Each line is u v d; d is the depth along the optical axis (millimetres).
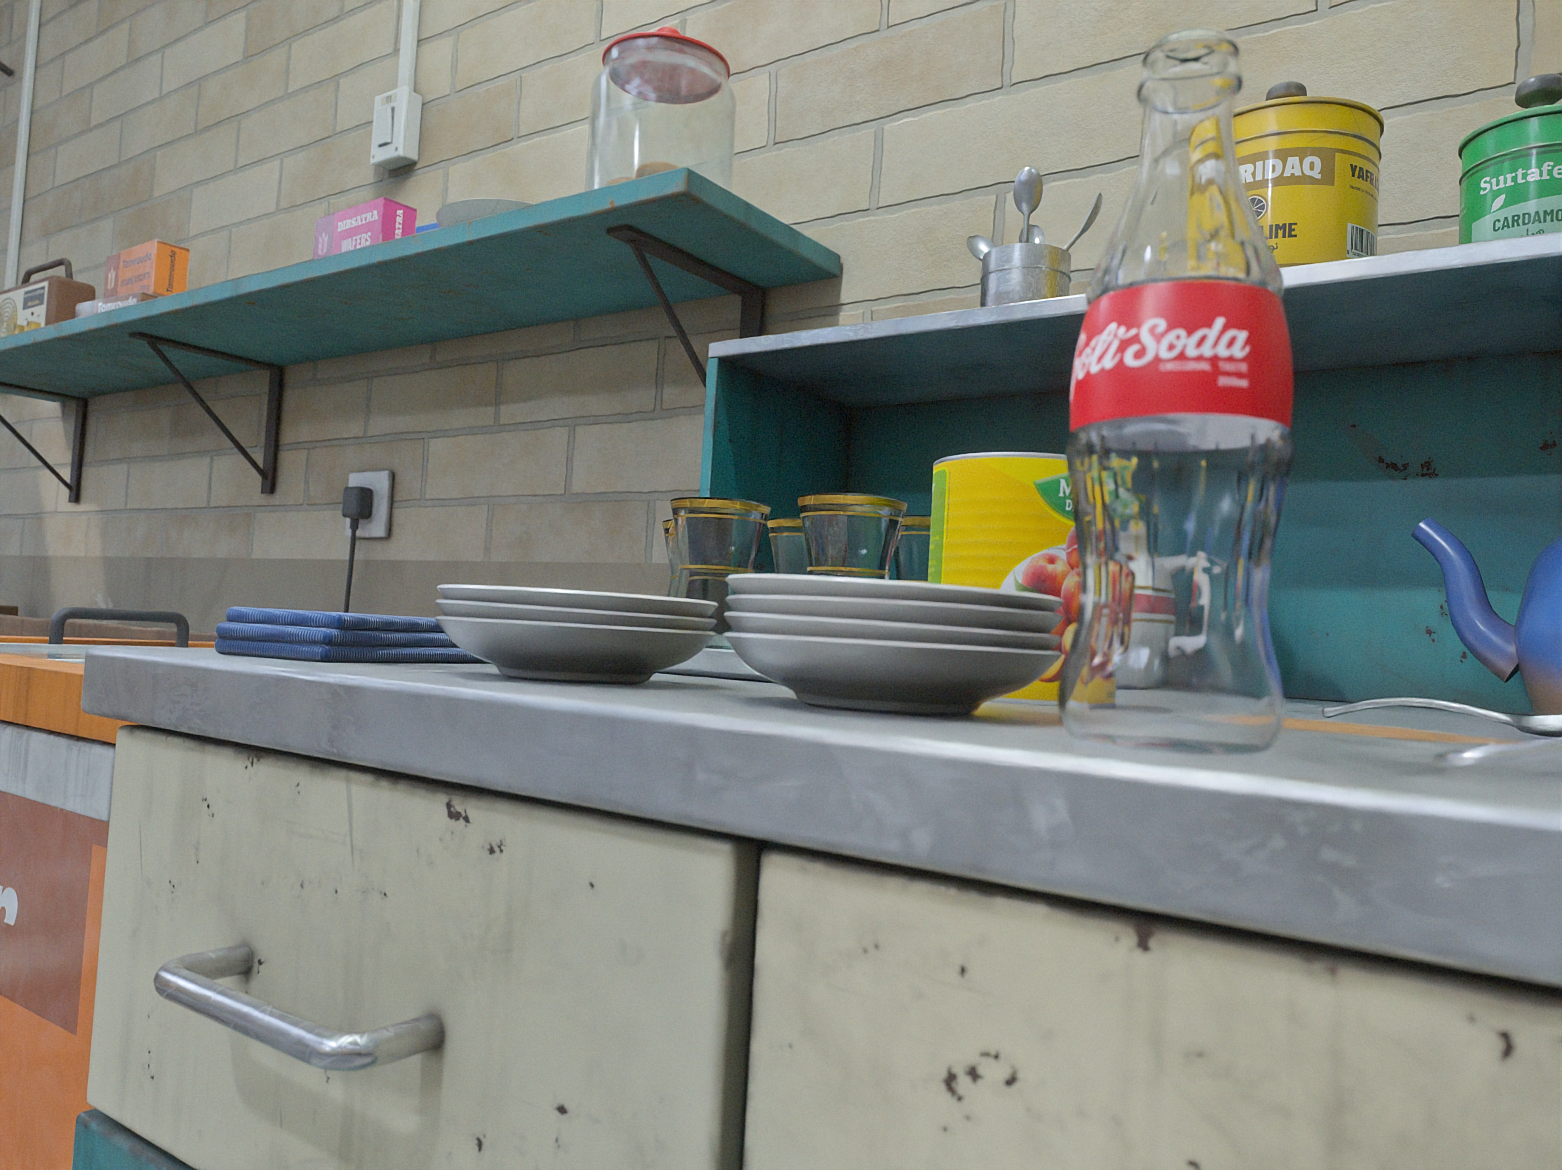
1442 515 725
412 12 1462
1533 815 195
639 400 1203
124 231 1904
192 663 449
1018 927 254
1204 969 230
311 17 1619
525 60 1346
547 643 403
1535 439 699
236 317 1335
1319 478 768
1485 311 630
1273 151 650
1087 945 244
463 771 352
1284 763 251
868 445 975
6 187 2199
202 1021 441
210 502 1686
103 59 1994
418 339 1390
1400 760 279
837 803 274
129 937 477
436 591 1372
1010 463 463
